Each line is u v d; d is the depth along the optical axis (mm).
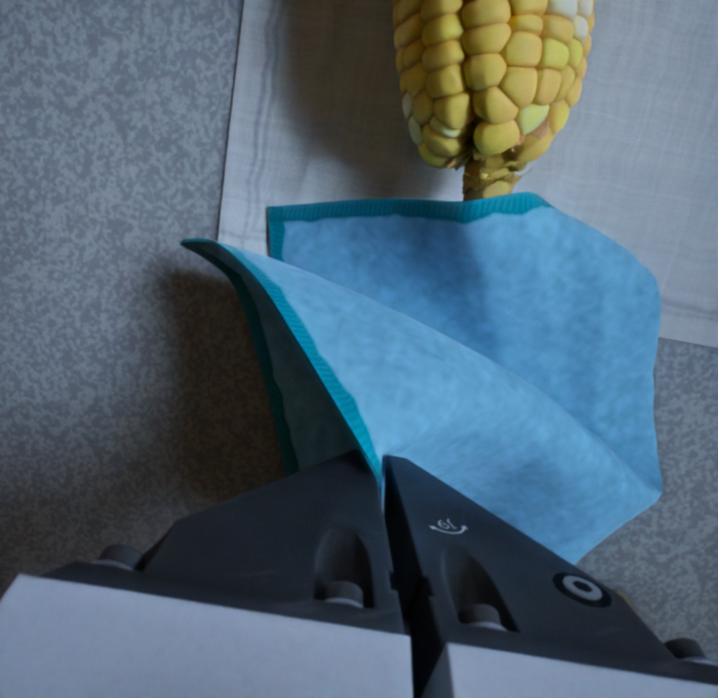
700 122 147
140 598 54
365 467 110
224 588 60
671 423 169
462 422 129
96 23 152
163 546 66
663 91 145
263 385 175
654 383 166
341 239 153
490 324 150
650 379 161
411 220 139
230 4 148
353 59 149
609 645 64
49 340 177
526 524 165
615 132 149
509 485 158
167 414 180
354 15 146
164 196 162
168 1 149
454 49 108
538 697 53
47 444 186
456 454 140
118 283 170
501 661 56
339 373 116
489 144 116
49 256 170
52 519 194
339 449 167
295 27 148
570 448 148
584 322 147
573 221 134
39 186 164
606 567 183
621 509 158
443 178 155
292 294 128
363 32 147
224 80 153
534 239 131
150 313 172
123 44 153
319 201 159
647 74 145
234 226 162
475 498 164
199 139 158
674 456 171
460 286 143
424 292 150
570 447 148
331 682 51
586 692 55
